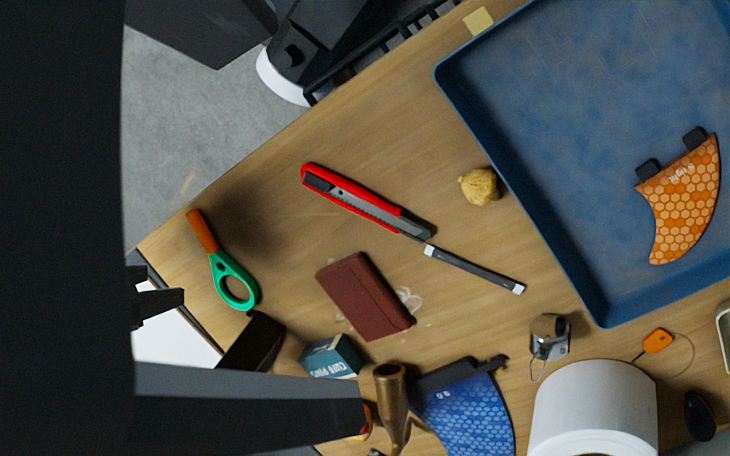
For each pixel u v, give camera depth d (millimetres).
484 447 684
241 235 648
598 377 531
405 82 480
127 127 1721
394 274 596
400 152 518
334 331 677
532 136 460
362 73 490
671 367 527
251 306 690
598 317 502
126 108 1680
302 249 625
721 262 434
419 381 653
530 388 612
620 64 399
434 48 454
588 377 537
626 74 401
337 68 611
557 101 436
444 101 476
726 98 374
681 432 566
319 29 1117
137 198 1878
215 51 115
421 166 518
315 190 560
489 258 542
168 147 1697
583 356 562
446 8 1183
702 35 358
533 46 420
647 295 484
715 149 393
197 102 1565
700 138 393
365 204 551
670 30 368
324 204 581
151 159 1753
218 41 113
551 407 538
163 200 1831
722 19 341
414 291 598
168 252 718
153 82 1585
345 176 554
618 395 504
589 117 432
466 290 573
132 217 1942
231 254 672
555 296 537
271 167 581
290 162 569
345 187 545
